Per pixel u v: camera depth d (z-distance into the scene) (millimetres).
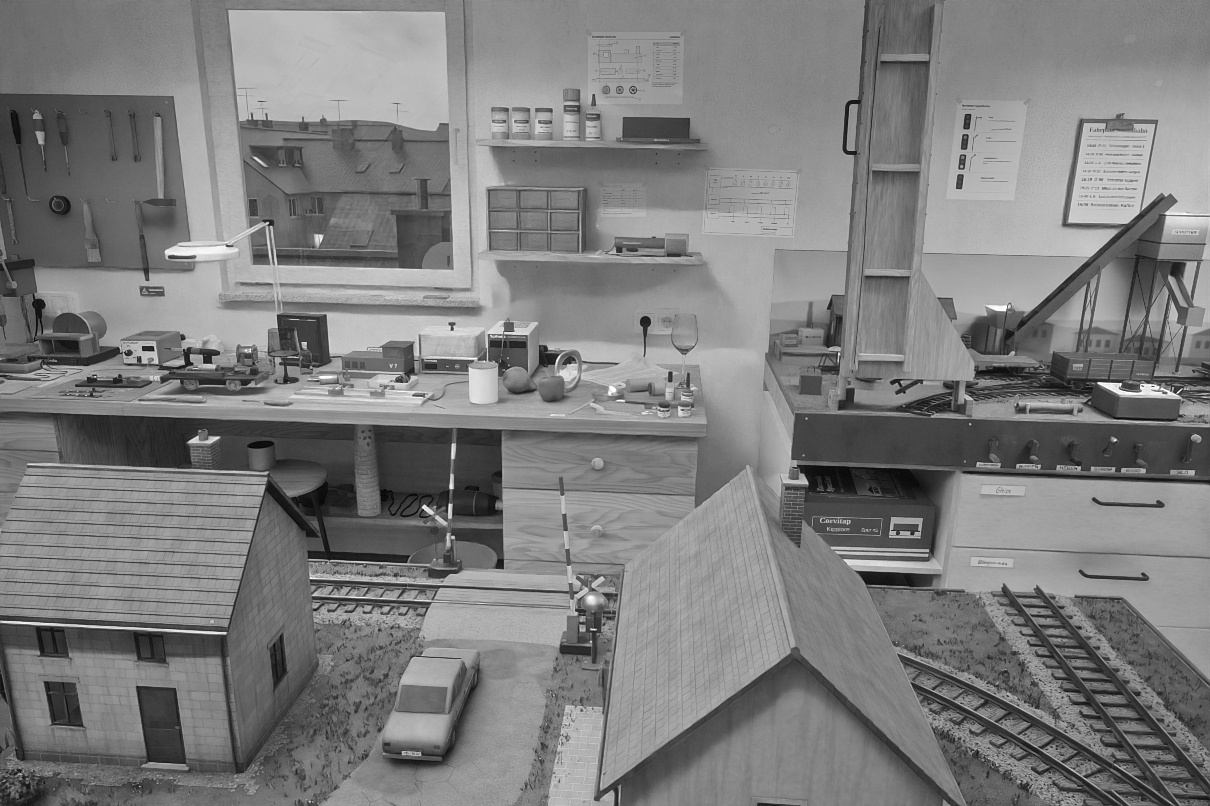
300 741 915
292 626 972
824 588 725
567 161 2731
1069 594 2260
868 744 568
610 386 2578
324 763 882
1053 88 2579
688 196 2736
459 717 932
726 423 2935
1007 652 1108
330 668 1045
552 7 2609
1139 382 2342
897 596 1247
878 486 2393
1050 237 2698
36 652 843
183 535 849
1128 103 2577
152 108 2757
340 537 3153
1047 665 1069
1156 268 2562
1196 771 873
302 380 2588
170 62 2728
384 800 830
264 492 871
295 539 972
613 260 2607
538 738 927
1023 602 1221
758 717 568
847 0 2550
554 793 845
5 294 2763
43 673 850
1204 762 904
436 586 1226
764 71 2619
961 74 2585
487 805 827
